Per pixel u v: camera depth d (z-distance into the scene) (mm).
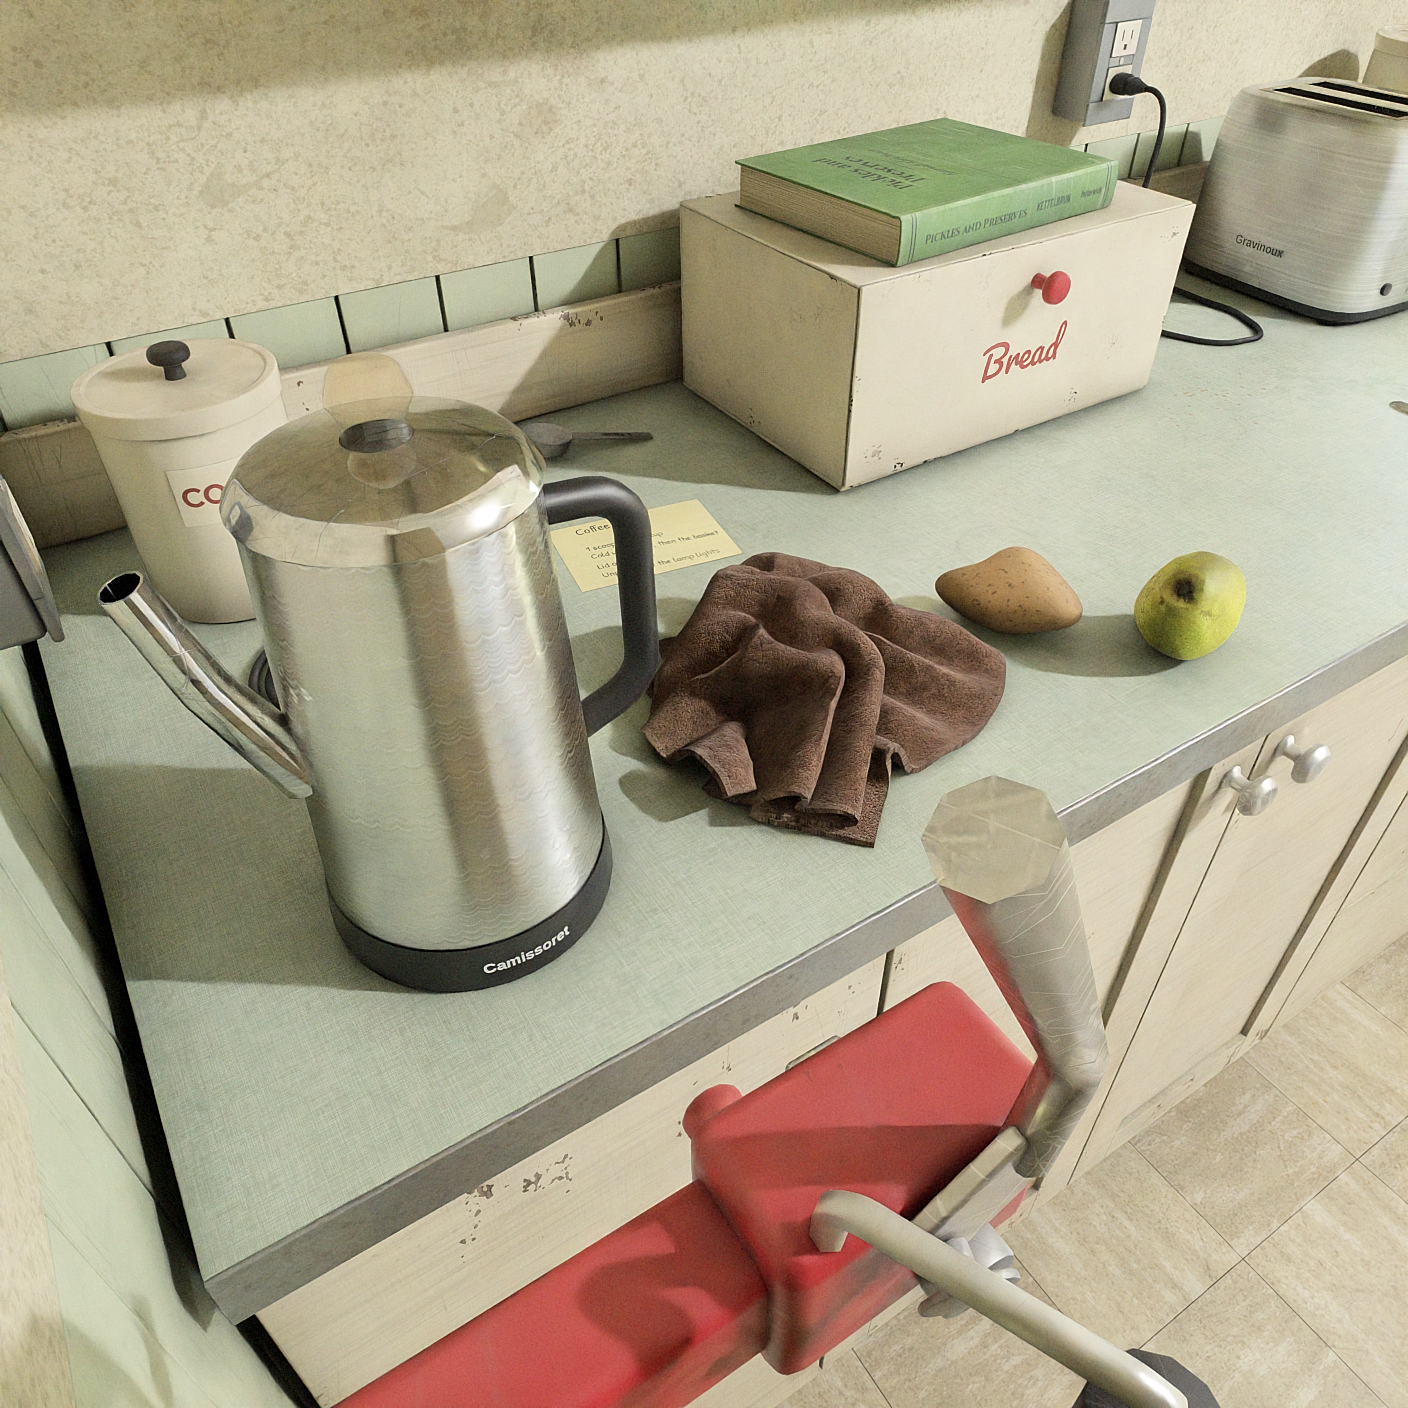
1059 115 1137
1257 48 1257
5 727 553
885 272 784
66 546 827
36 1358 255
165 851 588
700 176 967
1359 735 941
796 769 587
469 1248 573
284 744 448
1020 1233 1319
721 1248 172
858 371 805
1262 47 1261
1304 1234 1315
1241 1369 1203
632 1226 175
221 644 730
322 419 428
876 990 671
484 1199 553
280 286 828
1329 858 1113
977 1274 147
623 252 968
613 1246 173
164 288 787
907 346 818
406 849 459
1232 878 943
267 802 615
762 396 921
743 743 620
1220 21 1203
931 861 106
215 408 658
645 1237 173
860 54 986
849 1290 175
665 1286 168
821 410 856
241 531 385
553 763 473
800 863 577
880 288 773
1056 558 802
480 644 411
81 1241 330
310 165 794
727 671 633
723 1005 513
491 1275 603
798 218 858
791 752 599
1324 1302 1256
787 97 970
